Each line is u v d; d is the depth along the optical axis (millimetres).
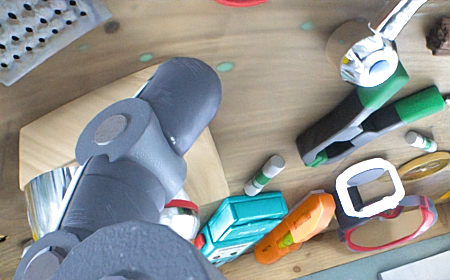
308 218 424
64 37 85
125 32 108
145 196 65
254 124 223
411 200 530
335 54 151
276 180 340
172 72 68
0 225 200
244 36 139
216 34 131
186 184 197
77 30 85
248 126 223
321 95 213
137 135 61
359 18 146
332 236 698
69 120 129
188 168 179
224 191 229
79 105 130
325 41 159
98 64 118
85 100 130
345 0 130
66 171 82
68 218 56
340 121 233
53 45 86
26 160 126
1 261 255
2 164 143
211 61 149
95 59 114
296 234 459
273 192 366
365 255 711
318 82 197
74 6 76
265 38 145
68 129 129
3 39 76
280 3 123
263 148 263
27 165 126
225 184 220
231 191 329
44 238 55
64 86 119
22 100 112
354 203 419
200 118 74
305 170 338
